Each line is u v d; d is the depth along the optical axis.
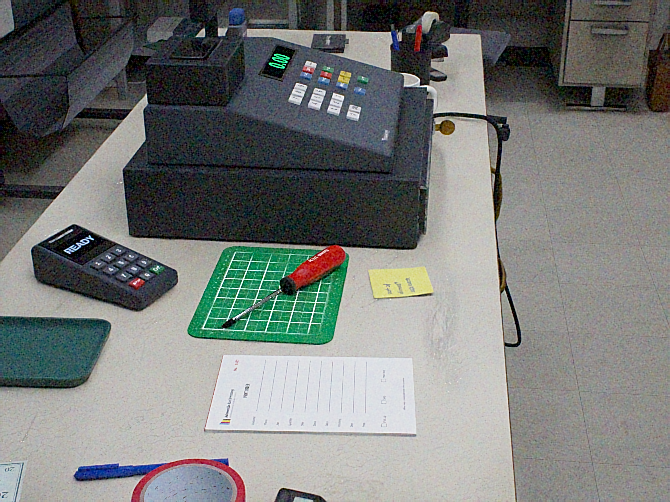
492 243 1.422
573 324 3.057
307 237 1.411
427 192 1.378
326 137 1.363
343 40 2.315
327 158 1.375
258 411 1.064
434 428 1.044
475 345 1.185
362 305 1.269
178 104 1.375
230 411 1.064
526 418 2.638
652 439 2.558
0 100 3.672
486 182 1.616
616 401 2.704
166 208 1.414
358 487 0.962
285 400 1.082
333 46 2.271
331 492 0.956
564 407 2.680
